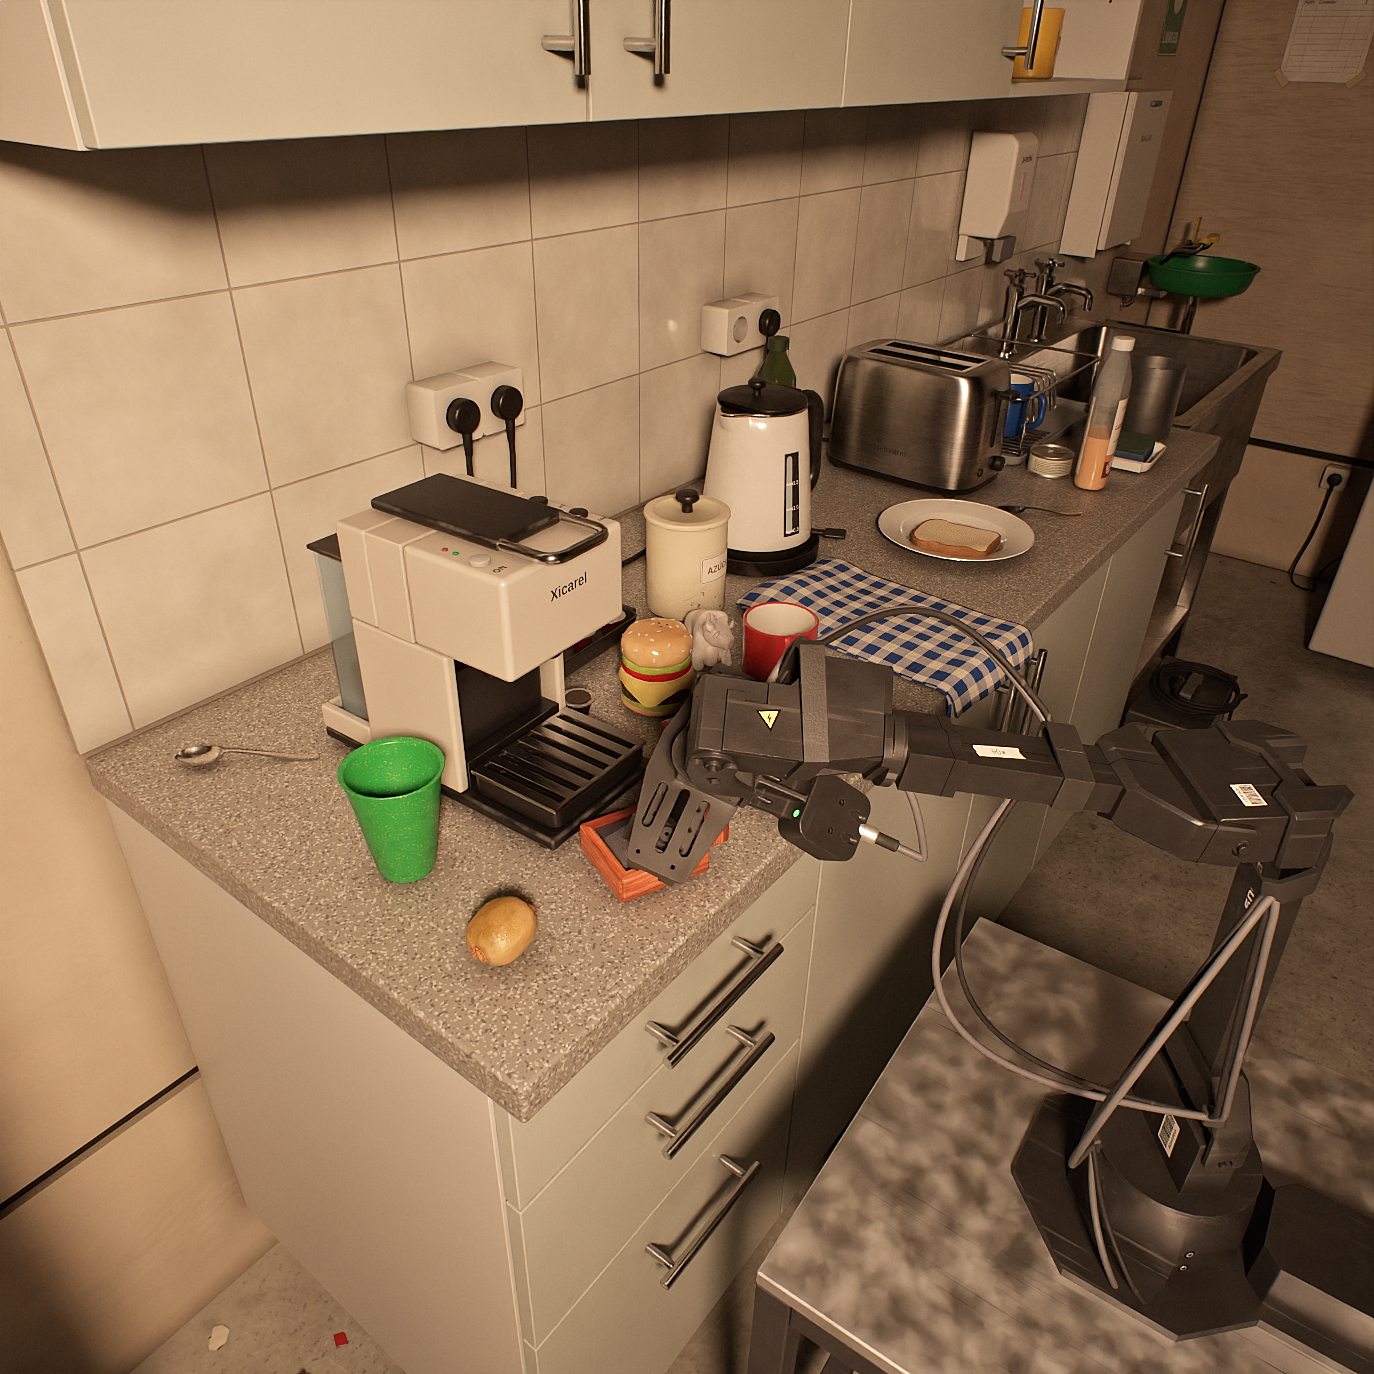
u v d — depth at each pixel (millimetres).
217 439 1016
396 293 1122
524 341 1292
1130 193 2572
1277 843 589
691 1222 1153
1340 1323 741
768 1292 800
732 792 628
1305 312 3208
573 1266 939
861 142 1742
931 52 1214
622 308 1413
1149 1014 1016
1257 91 3058
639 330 1456
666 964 813
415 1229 1003
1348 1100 936
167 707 1071
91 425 919
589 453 1460
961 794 1445
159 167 892
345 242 1054
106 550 967
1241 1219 766
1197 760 626
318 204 1017
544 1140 814
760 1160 1278
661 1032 881
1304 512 3436
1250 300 3285
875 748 579
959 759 581
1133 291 3009
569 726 995
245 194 958
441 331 1186
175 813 945
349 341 1096
